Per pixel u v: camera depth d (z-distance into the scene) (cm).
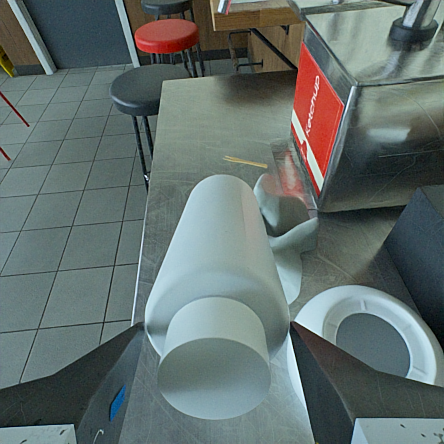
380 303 29.7
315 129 42.9
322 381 9.0
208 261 11.8
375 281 38.2
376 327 33.9
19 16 262.9
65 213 175.5
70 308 136.6
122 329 129.2
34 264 153.2
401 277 38.2
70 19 274.2
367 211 45.7
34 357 123.4
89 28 280.6
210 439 28.4
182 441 28.4
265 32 203.2
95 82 284.9
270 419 29.2
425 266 33.4
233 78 76.3
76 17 273.4
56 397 7.6
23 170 203.4
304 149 49.2
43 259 154.9
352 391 7.9
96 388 8.0
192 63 153.3
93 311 135.1
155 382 31.8
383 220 44.5
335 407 8.0
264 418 29.3
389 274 38.7
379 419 6.8
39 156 212.9
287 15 72.0
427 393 7.9
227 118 64.3
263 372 10.1
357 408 7.4
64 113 250.1
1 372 120.4
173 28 146.2
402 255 37.6
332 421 8.2
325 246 42.0
